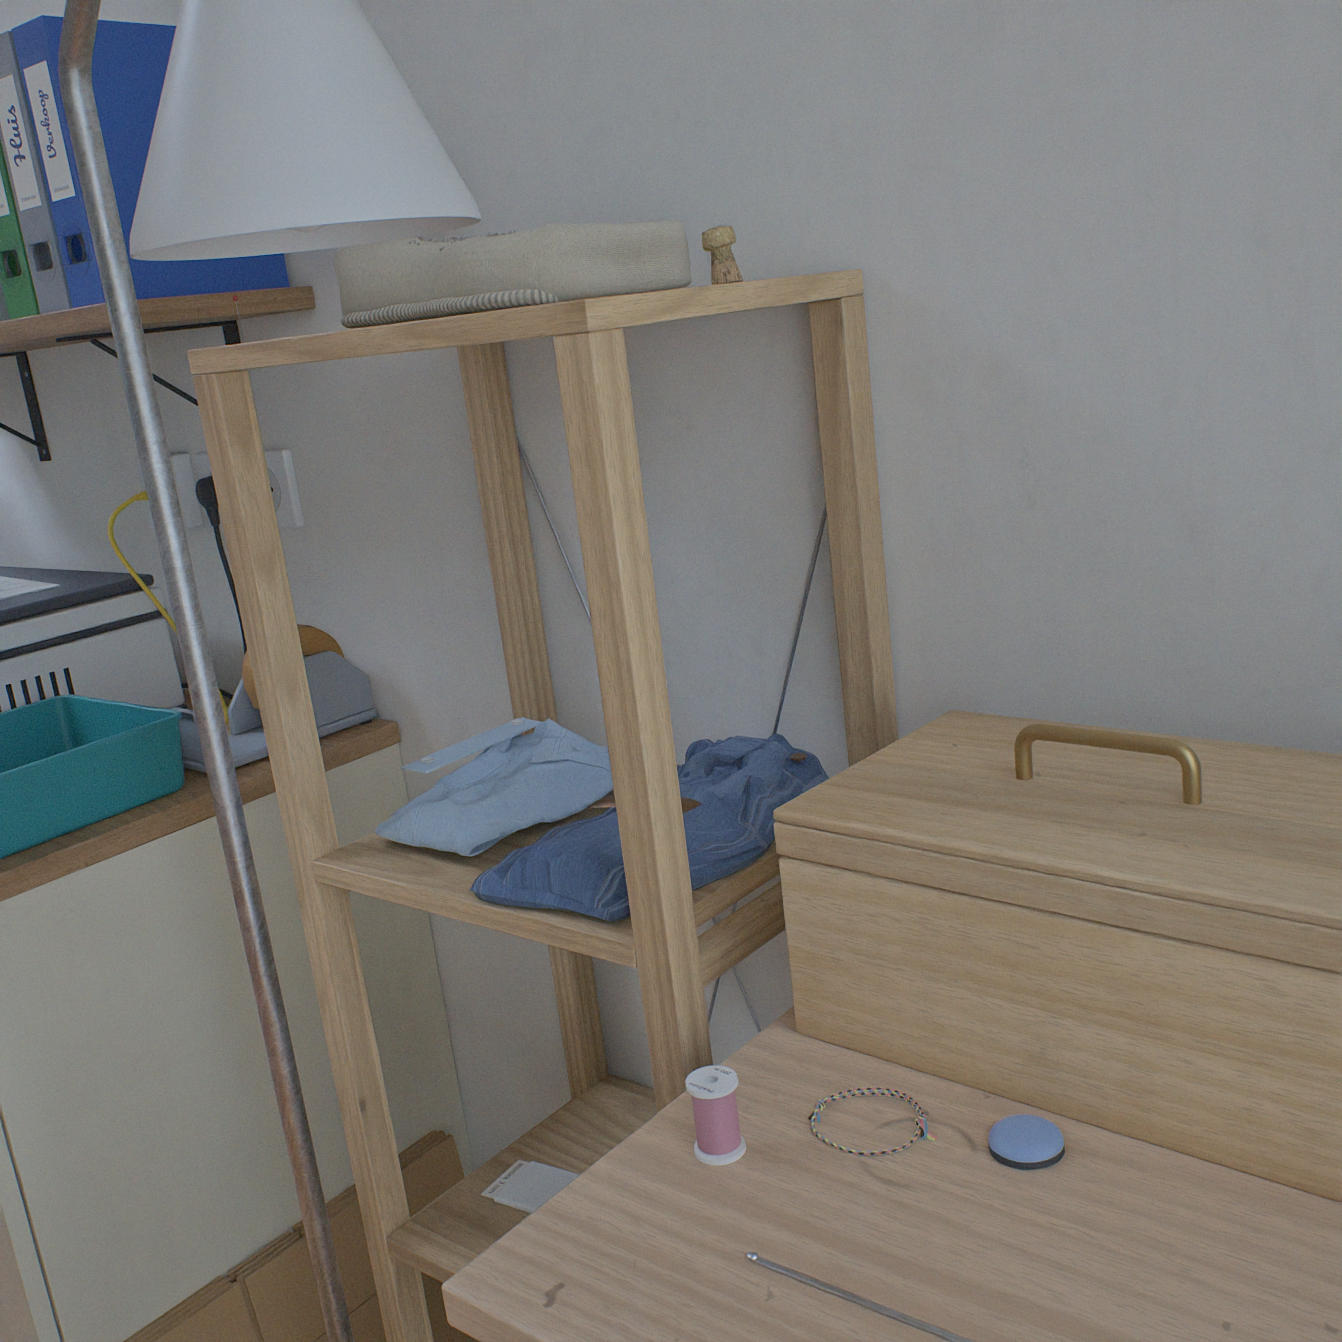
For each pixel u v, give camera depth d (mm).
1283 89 798
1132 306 885
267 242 786
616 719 850
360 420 1390
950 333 967
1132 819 748
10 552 1940
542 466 1249
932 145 938
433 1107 1572
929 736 921
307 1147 982
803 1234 679
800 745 1151
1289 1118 661
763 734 1173
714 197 1058
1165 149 847
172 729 1310
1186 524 901
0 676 1454
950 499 1003
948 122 927
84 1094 1245
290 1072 966
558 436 1227
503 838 1108
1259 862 679
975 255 941
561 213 1156
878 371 1011
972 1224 672
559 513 1252
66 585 1572
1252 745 835
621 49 1074
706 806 1008
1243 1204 663
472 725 1411
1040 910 724
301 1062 1426
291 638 1081
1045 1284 627
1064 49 868
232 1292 1347
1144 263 873
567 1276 670
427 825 1075
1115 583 942
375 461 1393
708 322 1093
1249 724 911
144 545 1712
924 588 1036
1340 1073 638
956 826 767
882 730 1059
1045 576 973
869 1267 651
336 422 1414
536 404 1233
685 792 1023
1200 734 933
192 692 894
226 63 642
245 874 927
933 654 1047
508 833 1087
